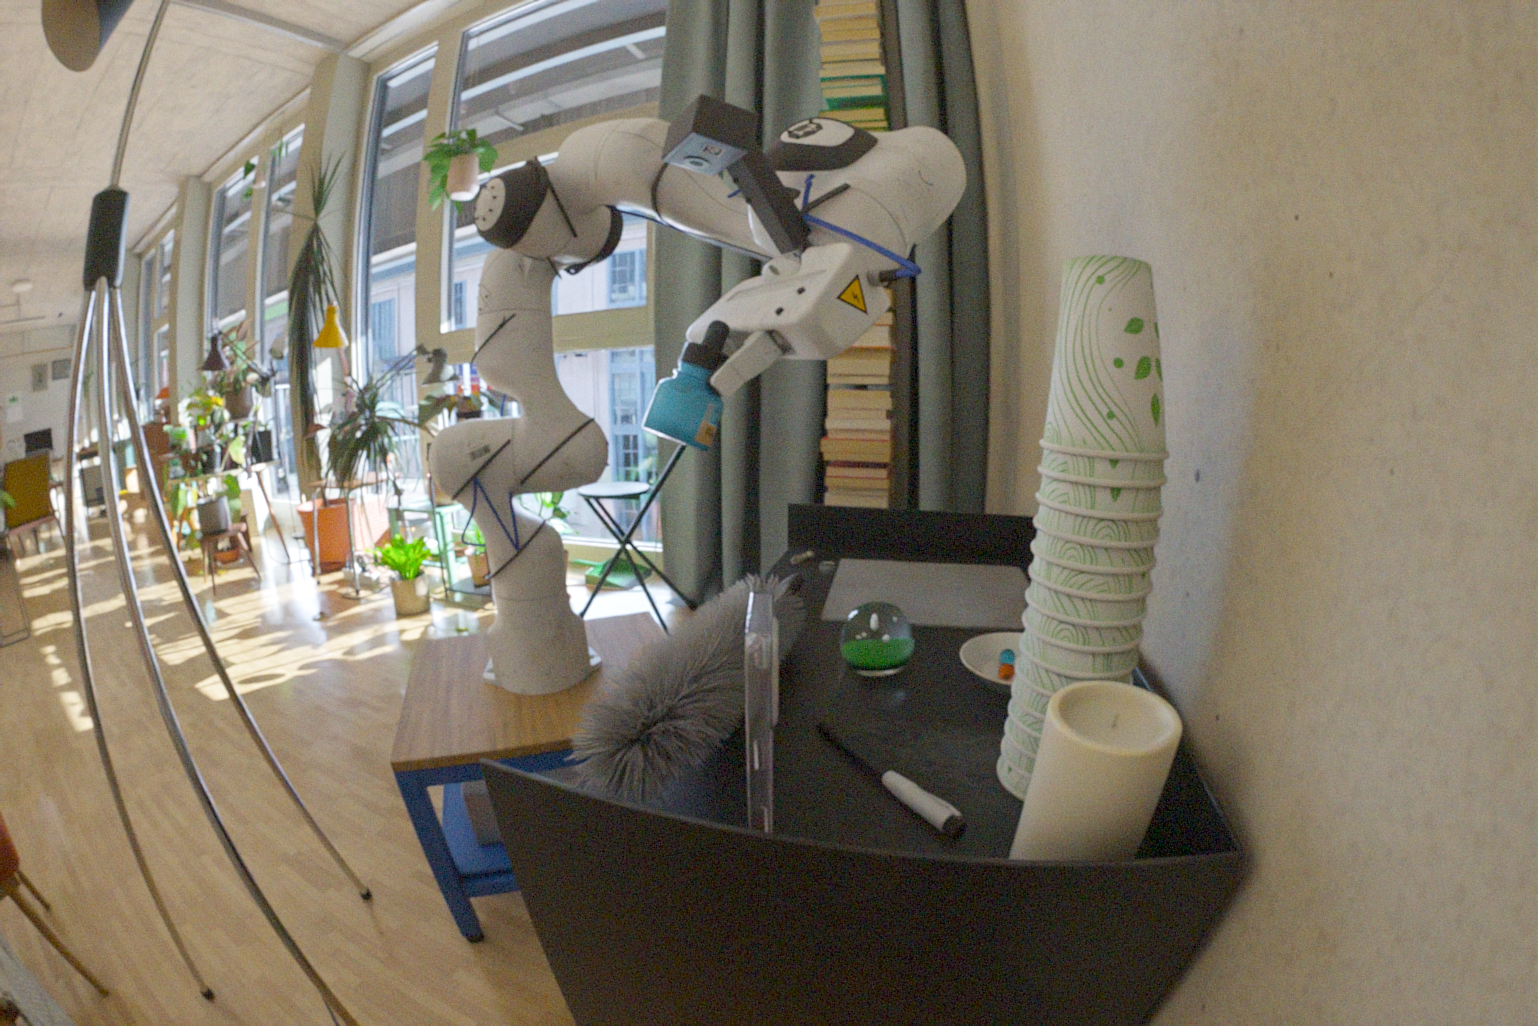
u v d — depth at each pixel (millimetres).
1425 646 106
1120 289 264
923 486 1722
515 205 597
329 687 1374
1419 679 106
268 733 1101
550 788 265
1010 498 1212
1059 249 700
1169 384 364
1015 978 220
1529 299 51
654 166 559
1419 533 115
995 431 1538
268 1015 413
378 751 1129
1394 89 81
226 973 444
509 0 2102
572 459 753
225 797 833
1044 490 319
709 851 246
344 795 955
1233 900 188
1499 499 75
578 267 766
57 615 1411
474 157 2095
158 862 579
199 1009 352
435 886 777
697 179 590
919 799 333
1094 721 242
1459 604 91
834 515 914
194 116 2076
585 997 320
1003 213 1237
